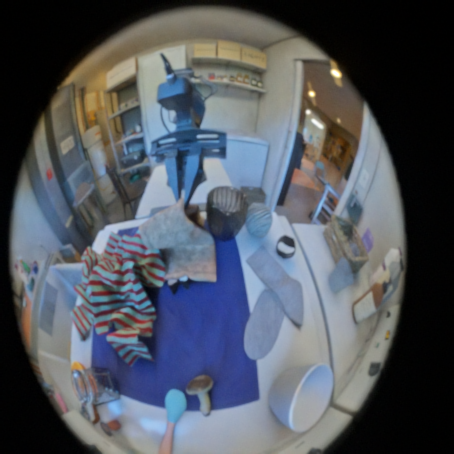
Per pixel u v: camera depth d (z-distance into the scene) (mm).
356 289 207
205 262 233
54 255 759
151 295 215
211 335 183
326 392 55
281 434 68
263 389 130
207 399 119
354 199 359
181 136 178
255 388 133
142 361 153
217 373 151
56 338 231
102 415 66
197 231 221
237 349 170
